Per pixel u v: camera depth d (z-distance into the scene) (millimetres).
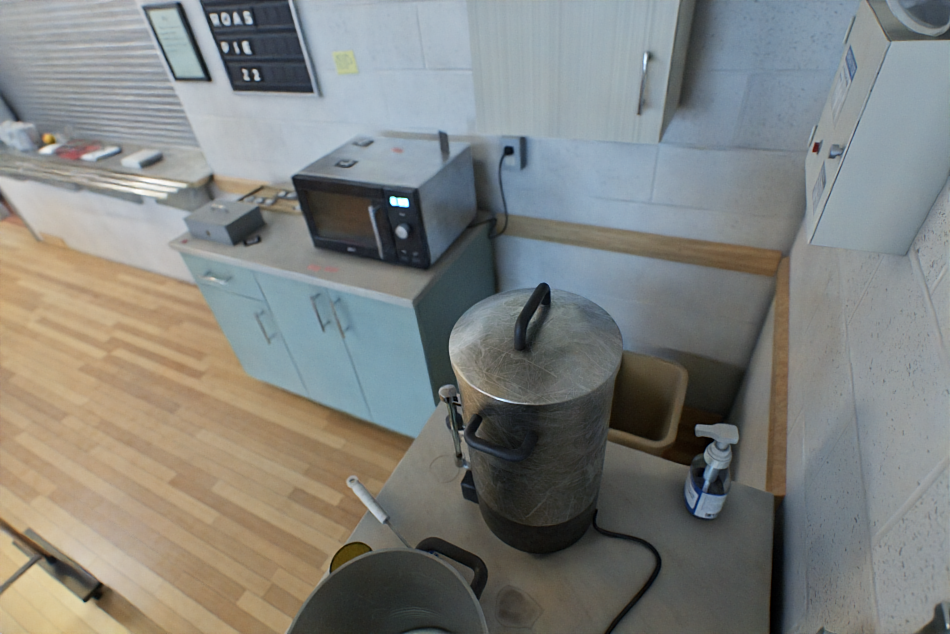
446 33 1561
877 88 546
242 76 2049
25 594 1855
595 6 1074
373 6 1619
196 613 1729
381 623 628
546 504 736
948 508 416
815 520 722
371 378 1930
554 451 653
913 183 583
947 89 521
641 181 1561
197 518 2020
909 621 432
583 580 821
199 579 1822
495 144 1720
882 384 606
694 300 1730
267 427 2359
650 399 1826
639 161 1525
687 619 760
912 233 614
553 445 644
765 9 1170
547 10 1122
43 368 2921
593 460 713
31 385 2810
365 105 1874
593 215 1711
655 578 811
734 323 1712
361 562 530
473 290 1912
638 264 1746
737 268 1572
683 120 1398
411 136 1863
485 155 1765
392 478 1016
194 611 1735
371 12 1635
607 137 1234
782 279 1402
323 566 1806
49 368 2914
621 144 1519
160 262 3518
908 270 611
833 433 736
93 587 1711
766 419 1237
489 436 673
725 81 1295
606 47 1112
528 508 748
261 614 1701
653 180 1541
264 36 1872
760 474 1154
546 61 1191
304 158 2201
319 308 1794
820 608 628
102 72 2862
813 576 678
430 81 1688
